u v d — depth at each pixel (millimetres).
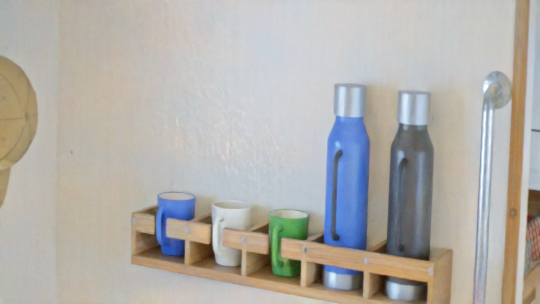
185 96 2629
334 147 2375
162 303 2701
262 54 2538
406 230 2322
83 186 2769
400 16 2396
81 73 2745
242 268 2460
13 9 2605
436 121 2382
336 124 2387
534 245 4157
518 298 2358
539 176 3662
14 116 2473
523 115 2294
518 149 2304
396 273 2312
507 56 2307
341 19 2453
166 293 2694
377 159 2444
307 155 2512
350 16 2443
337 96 2377
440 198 2392
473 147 2353
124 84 2696
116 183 2728
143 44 2665
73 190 2782
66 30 2753
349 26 2446
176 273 2677
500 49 2312
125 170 2714
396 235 2301
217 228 2476
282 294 2565
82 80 2745
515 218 2318
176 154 2651
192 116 2625
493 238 2350
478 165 2351
